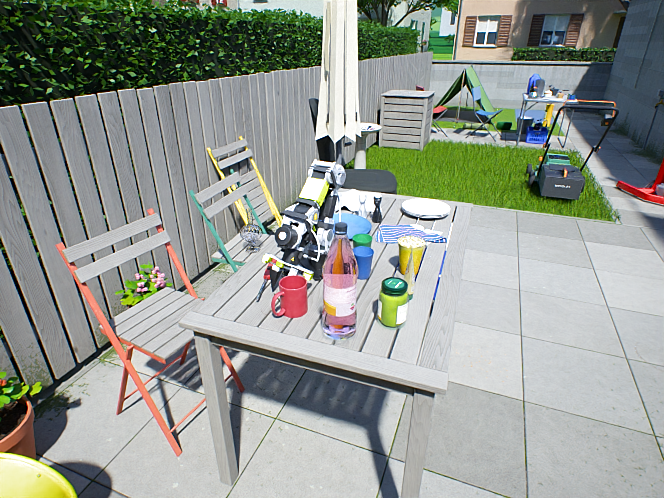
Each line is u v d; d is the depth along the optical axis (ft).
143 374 6.633
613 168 17.345
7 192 5.188
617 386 6.390
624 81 25.724
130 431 5.657
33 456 5.174
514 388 6.351
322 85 7.689
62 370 6.338
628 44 26.261
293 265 4.172
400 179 15.980
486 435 5.596
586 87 30.430
